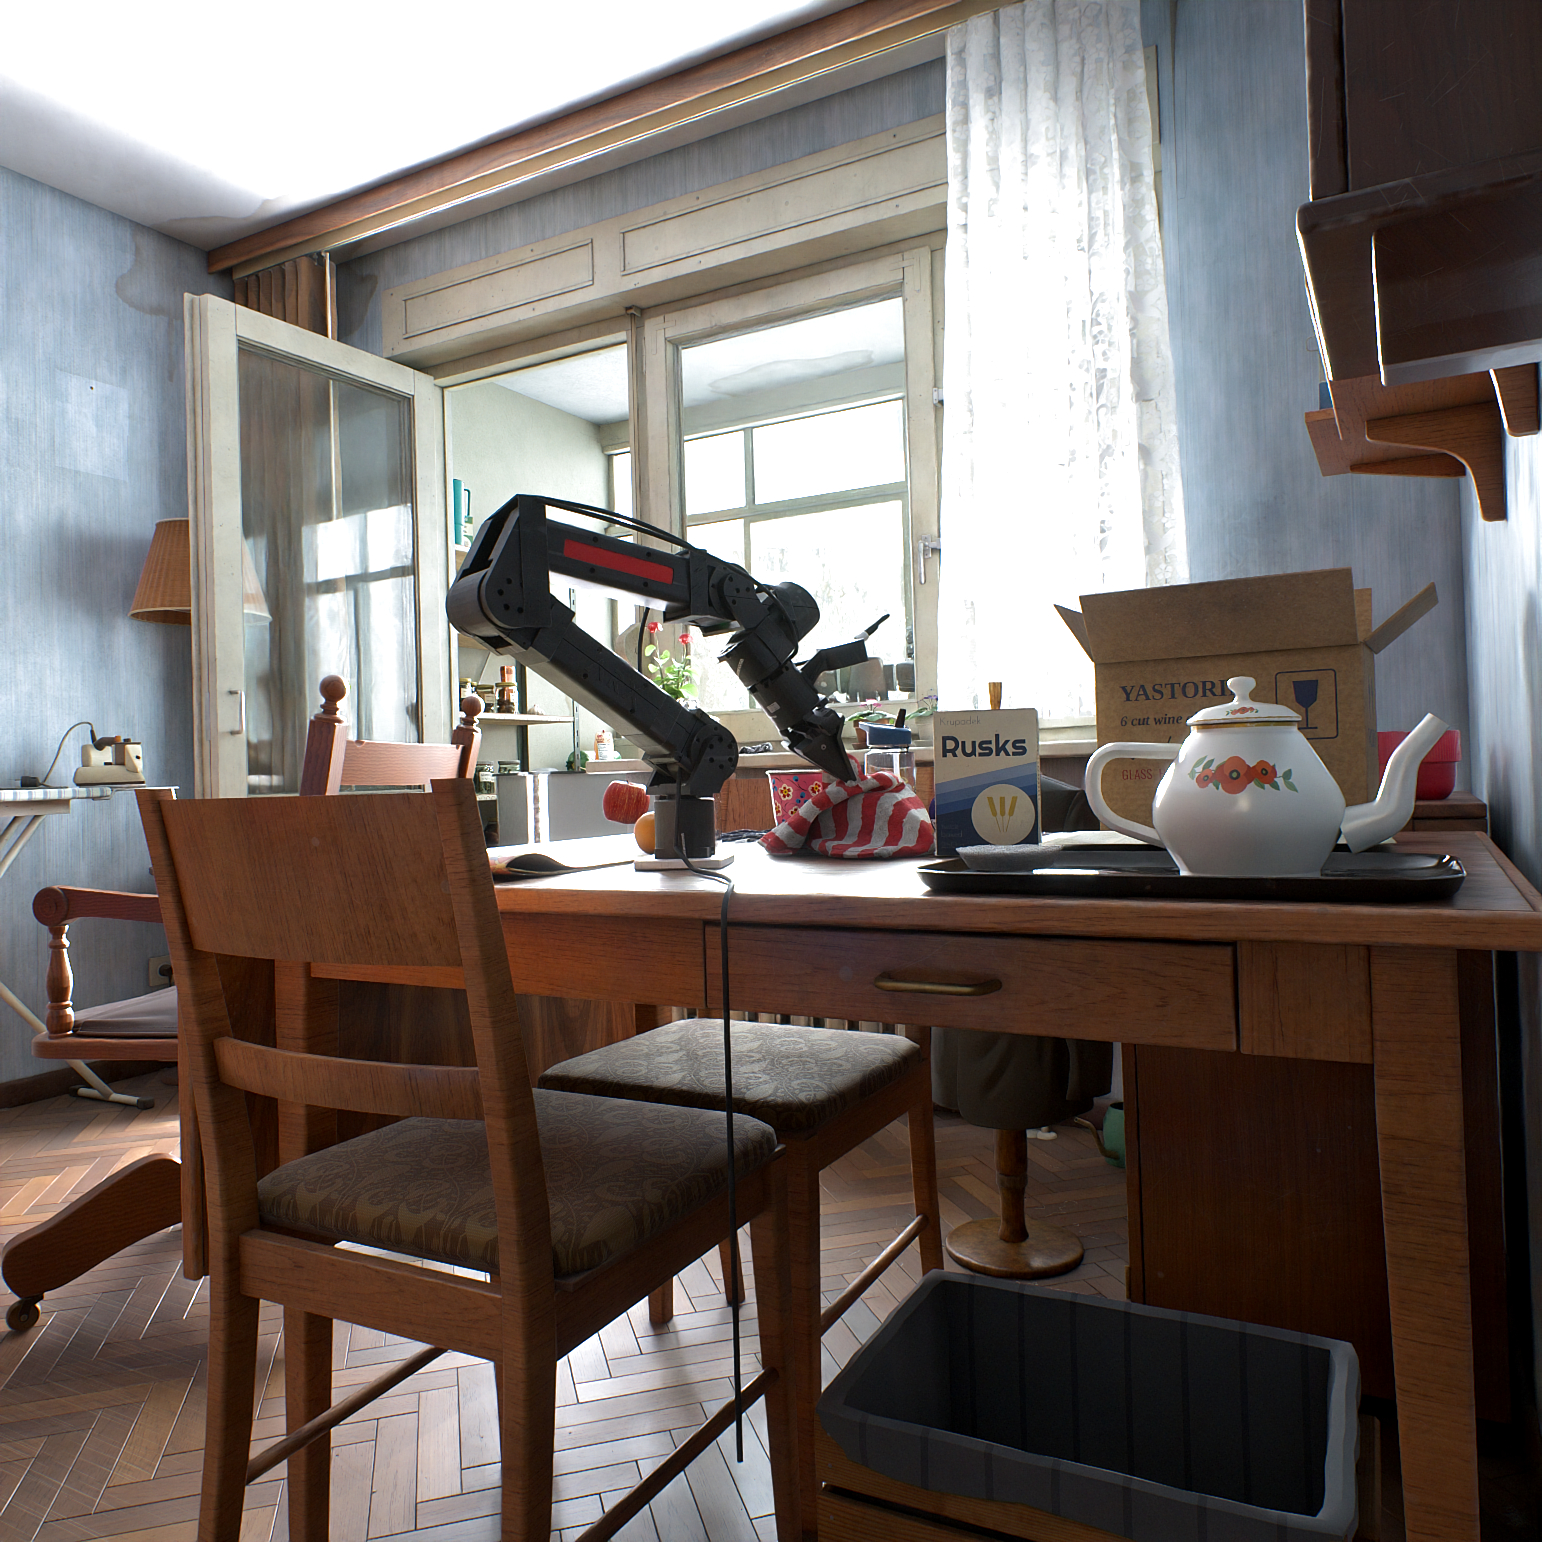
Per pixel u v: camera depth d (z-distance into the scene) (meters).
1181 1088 1.558
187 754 3.670
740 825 1.865
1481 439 1.304
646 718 1.130
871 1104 1.489
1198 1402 1.260
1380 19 0.628
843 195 2.998
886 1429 1.080
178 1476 1.434
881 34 2.728
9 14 2.616
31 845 3.248
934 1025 0.886
